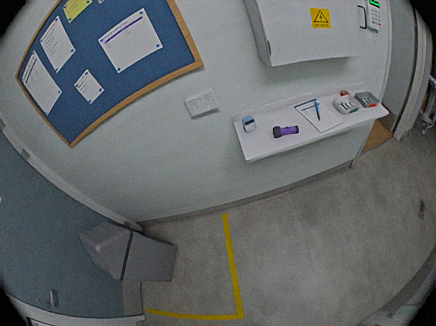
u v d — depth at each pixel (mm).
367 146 1210
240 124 655
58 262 497
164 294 1062
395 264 453
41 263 349
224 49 438
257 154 534
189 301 981
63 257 561
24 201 396
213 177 1000
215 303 927
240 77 527
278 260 1009
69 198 823
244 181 1088
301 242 1026
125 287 964
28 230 358
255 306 829
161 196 1114
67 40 238
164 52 408
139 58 402
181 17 322
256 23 325
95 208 1059
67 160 683
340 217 997
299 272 888
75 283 535
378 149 1124
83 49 301
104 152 703
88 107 482
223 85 547
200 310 908
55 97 380
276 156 918
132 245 853
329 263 826
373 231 771
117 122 588
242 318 787
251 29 385
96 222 1020
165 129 667
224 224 1348
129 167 823
